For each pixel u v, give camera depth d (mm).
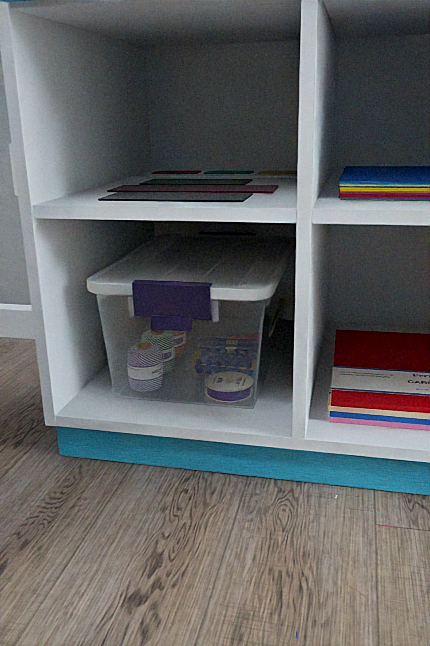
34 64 812
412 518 812
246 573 721
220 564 736
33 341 1479
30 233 835
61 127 894
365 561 736
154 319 873
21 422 1088
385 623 647
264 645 623
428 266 1224
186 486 892
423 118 1143
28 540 785
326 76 887
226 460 913
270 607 671
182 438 918
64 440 967
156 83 1231
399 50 1117
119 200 843
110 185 1032
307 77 697
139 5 746
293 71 1168
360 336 1113
